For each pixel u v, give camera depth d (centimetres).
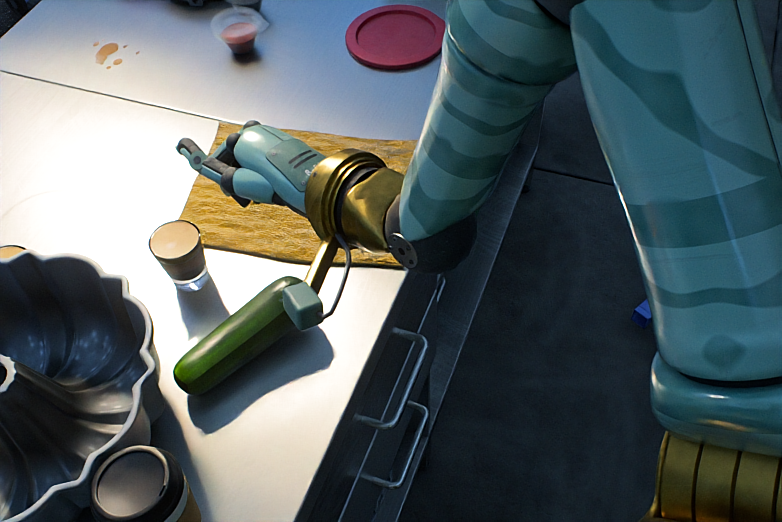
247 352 64.5
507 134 32.7
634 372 162.3
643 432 154.0
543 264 180.7
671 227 24.4
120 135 85.9
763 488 26.2
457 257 41.7
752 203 23.2
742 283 23.8
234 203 78.3
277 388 65.5
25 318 67.5
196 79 91.3
